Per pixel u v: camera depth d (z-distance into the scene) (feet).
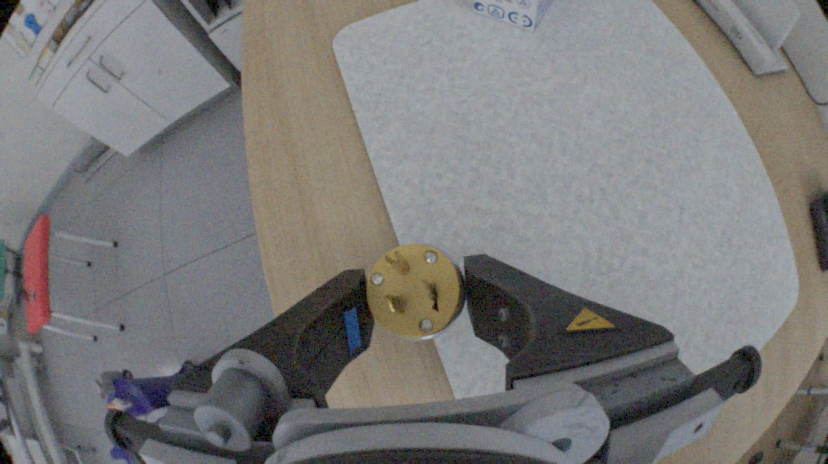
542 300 0.307
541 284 0.340
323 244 0.607
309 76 0.701
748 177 0.505
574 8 0.650
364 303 0.426
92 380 3.288
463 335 0.531
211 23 2.754
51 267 4.003
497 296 0.361
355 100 0.654
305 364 0.296
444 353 0.528
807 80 0.499
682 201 0.523
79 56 1.744
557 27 0.640
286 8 0.784
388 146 0.620
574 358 0.217
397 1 0.727
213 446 0.184
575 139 0.577
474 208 0.573
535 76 0.616
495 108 0.610
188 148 3.771
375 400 0.535
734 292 0.467
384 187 0.602
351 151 0.640
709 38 0.604
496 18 0.655
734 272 0.475
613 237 0.530
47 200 4.326
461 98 0.624
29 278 2.034
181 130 3.878
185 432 0.182
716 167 0.524
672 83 0.577
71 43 1.493
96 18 1.531
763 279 0.455
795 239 0.456
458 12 0.679
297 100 0.690
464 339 0.529
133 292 3.443
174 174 3.715
